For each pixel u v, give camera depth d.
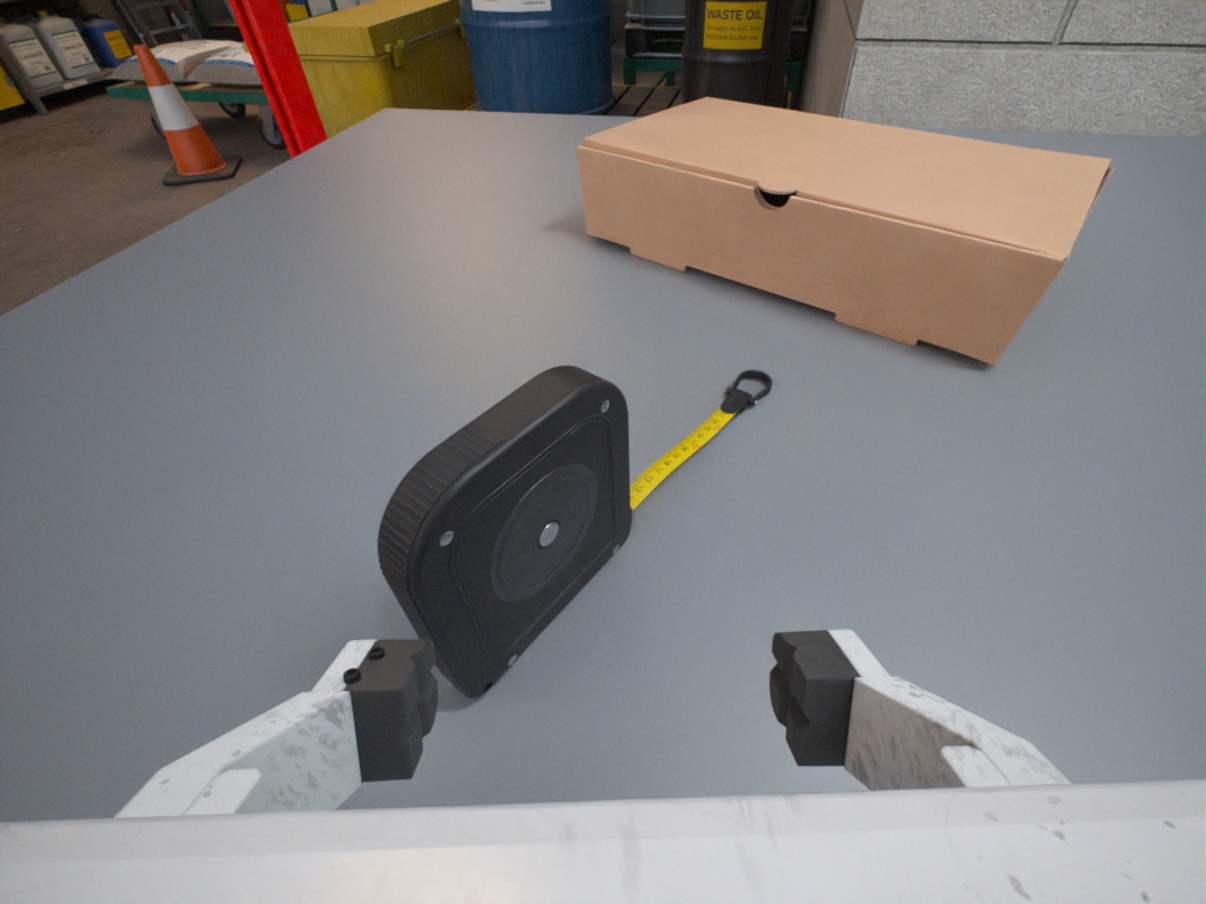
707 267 0.403
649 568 0.235
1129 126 0.781
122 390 0.330
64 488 0.275
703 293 0.394
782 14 1.811
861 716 0.094
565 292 0.399
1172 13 0.698
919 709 0.086
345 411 0.312
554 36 1.981
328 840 0.055
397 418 0.307
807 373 0.327
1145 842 0.055
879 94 0.822
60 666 0.211
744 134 0.423
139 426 0.307
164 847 0.055
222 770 0.074
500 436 0.151
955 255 0.303
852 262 0.338
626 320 0.371
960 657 0.205
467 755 0.186
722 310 0.378
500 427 0.154
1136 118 0.774
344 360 0.346
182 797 0.069
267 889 0.050
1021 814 0.059
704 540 0.245
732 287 0.399
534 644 0.213
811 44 2.337
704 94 1.964
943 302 0.319
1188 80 0.736
